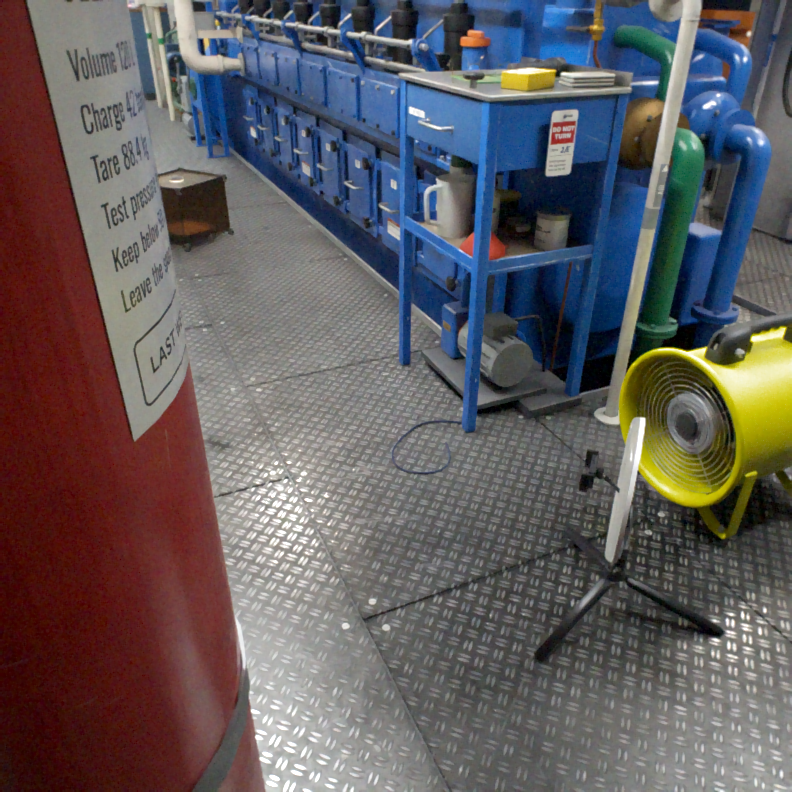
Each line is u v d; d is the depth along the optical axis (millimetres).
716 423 1420
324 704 1155
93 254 373
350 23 2999
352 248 3274
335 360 2220
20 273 335
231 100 5007
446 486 1663
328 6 2861
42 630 414
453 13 1980
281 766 1063
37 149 328
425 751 1086
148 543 470
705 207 3808
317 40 2926
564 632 1250
